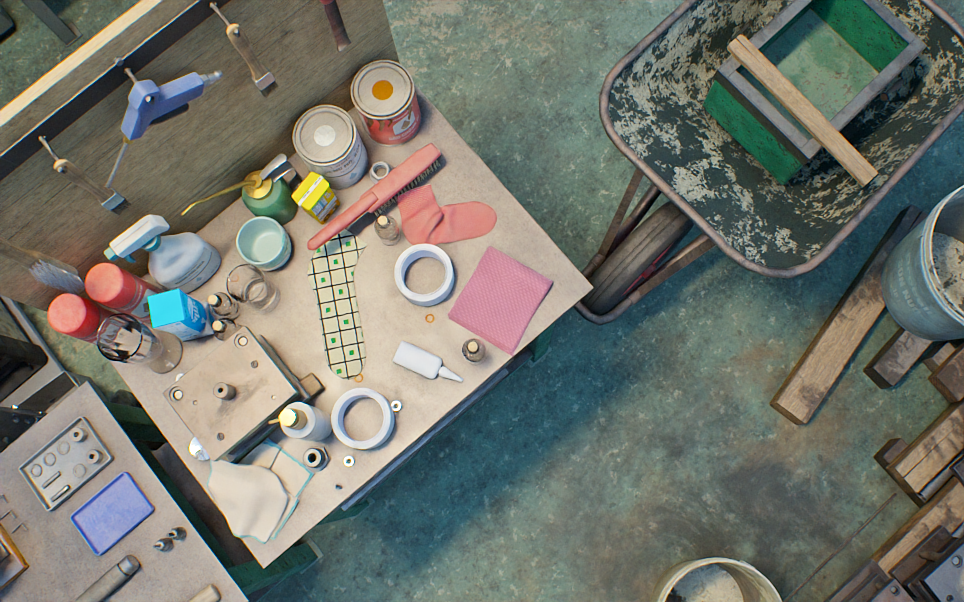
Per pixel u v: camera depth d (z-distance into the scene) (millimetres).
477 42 2576
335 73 1474
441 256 1520
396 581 2286
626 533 2307
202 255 1475
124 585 1518
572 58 2564
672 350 2399
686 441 2352
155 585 1518
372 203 1519
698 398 2373
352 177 1560
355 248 1568
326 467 1498
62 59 2577
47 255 1203
